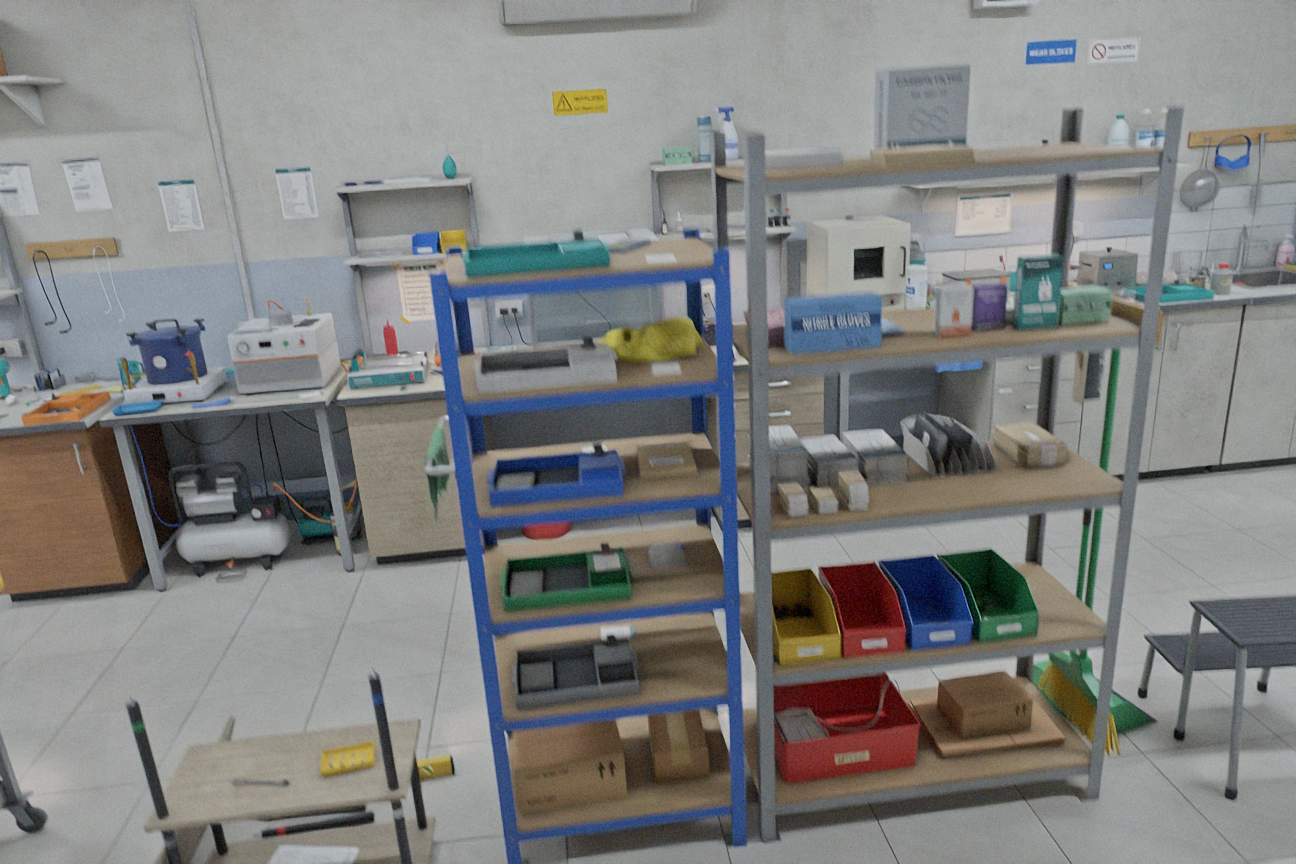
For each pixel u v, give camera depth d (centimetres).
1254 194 447.4
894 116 202.3
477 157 407.5
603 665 228.7
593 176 415.6
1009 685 253.3
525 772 227.4
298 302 418.4
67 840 251.3
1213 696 281.0
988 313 209.1
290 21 382.5
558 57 398.3
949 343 200.9
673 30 400.1
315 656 331.8
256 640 344.8
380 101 395.9
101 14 374.2
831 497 212.6
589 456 219.3
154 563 381.8
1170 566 357.6
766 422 199.0
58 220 396.5
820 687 262.6
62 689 321.4
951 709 251.4
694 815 230.5
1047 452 229.2
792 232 433.7
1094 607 332.6
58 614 373.3
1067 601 242.2
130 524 388.7
